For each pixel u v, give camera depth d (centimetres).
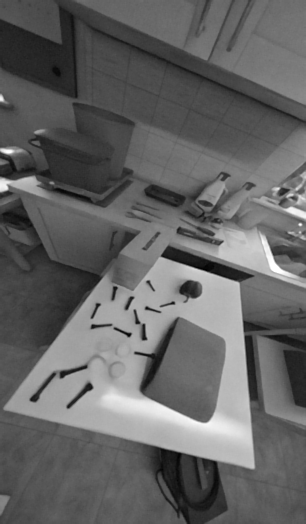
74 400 31.8
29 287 117.3
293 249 106.2
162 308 51.5
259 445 94.4
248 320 132.2
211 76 54.9
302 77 40.0
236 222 99.8
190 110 69.6
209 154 81.8
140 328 45.4
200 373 38.0
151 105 71.3
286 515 79.4
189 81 62.7
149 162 92.2
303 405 92.4
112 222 66.4
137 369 38.7
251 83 43.6
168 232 45.6
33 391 31.6
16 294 111.7
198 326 48.7
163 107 70.9
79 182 62.8
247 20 35.4
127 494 70.6
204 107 67.8
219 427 35.8
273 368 107.2
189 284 53.9
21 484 65.2
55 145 51.4
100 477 71.6
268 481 85.5
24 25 60.4
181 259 168.6
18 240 112.1
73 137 54.3
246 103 64.0
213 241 73.6
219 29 37.2
